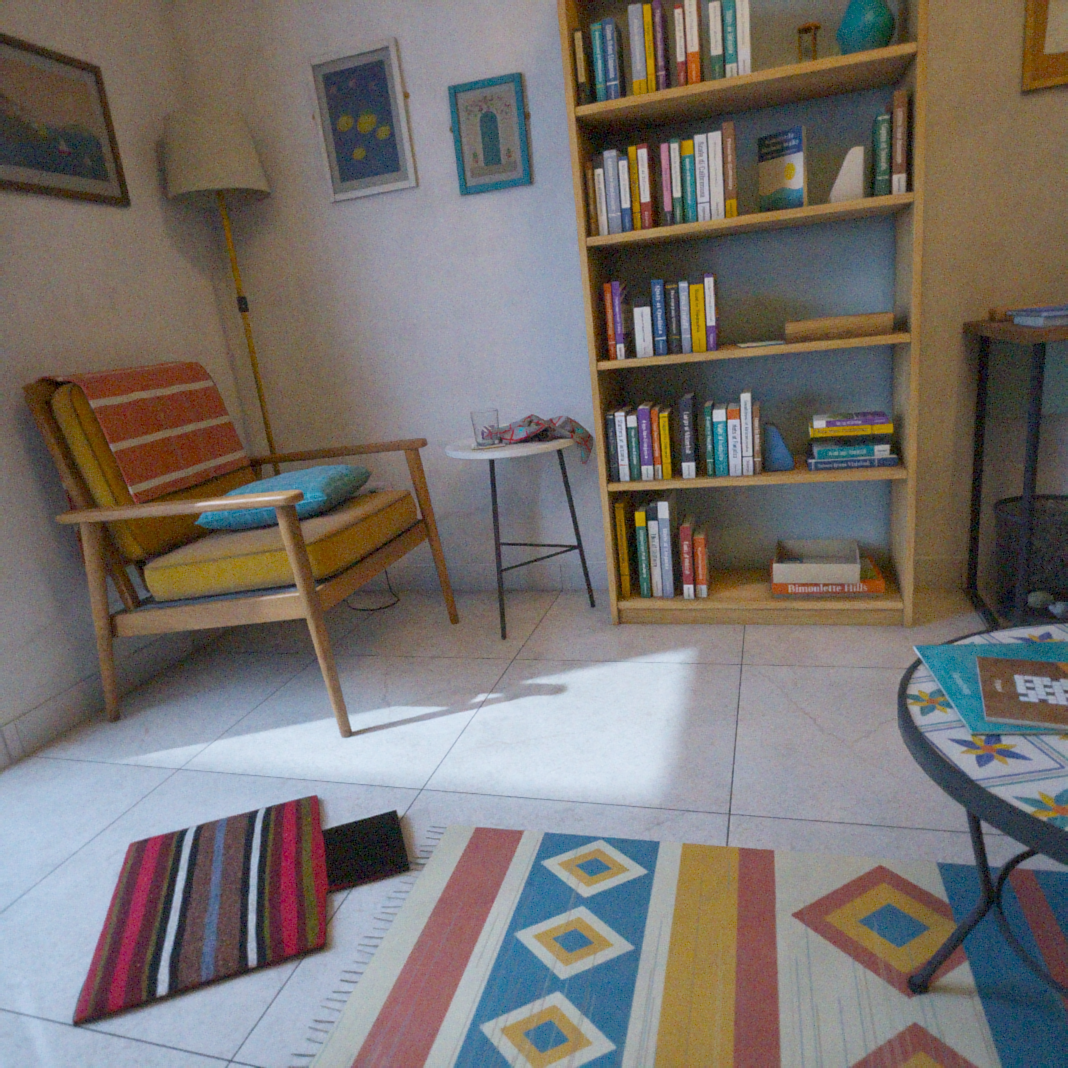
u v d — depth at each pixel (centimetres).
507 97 216.5
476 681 197.9
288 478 204.7
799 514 227.5
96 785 168.6
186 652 237.1
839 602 203.7
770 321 213.9
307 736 179.7
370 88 226.2
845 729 157.7
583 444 216.7
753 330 215.8
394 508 206.6
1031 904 108.4
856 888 115.2
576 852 130.0
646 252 217.5
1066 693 81.4
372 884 128.4
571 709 178.4
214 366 253.2
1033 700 80.8
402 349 248.9
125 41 220.0
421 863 131.8
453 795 150.5
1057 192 188.4
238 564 179.8
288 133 237.9
